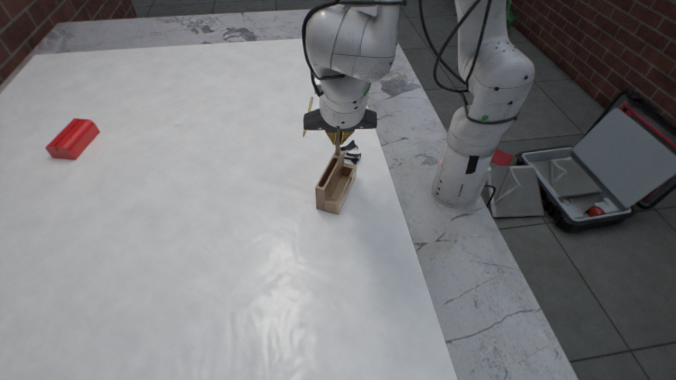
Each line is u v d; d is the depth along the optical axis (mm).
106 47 1221
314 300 611
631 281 1499
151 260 660
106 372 531
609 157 1739
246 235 700
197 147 873
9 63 1230
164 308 599
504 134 2152
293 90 1046
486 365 543
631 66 2118
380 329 579
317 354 552
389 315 594
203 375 530
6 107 981
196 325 580
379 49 378
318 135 908
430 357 550
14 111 969
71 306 599
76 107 982
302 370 536
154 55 1182
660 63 1947
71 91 1036
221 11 3350
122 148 869
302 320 587
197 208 745
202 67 1131
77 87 1050
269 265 656
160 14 3299
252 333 572
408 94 1038
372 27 379
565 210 1636
